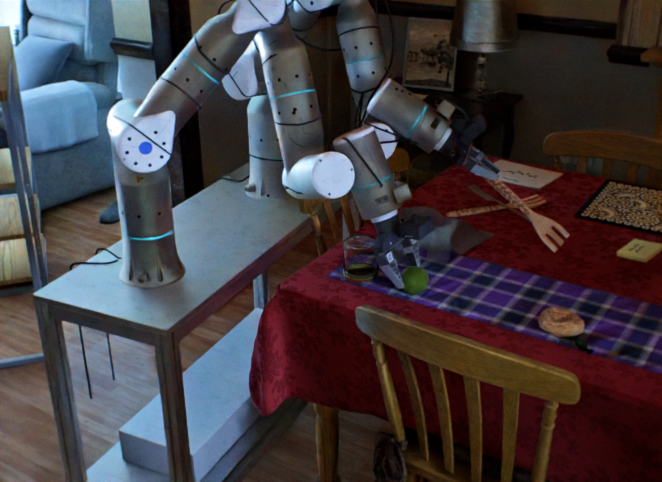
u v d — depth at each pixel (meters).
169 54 3.199
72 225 4.174
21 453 2.652
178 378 1.984
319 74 4.056
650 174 3.200
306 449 2.656
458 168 2.708
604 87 3.595
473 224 2.328
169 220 2.065
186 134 3.344
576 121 3.714
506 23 3.466
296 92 1.925
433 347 1.663
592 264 2.110
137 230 2.033
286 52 1.913
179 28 3.178
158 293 2.054
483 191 2.536
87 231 4.110
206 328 3.303
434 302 1.948
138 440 2.326
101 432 2.741
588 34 3.540
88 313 1.996
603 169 2.733
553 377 1.560
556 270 2.083
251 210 2.493
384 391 1.874
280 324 2.071
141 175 1.990
